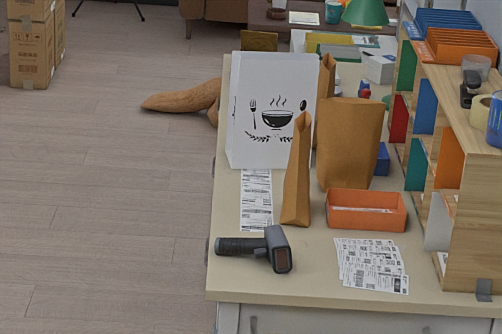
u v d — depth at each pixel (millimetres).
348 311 2016
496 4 2447
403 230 2236
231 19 5880
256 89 2413
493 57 2366
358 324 2029
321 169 2391
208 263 2057
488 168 1904
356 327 2032
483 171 1907
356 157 2364
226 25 6303
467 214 1945
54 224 3761
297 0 5838
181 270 3518
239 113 2432
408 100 2562
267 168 2504
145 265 3532
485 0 2555
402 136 2683
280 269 2035
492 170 1906
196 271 3518
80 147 4426
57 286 3367
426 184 2247
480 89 2229
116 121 4730
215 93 4756
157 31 6085
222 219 2239
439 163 2065
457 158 2060
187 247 3671
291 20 4978
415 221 2296
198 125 4755
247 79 2399
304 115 2263
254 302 1974
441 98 2158
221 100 2923
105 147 4445
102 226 3773
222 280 1999
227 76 3119
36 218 3795
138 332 3152
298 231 2212
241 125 2446
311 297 1968
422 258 2138
